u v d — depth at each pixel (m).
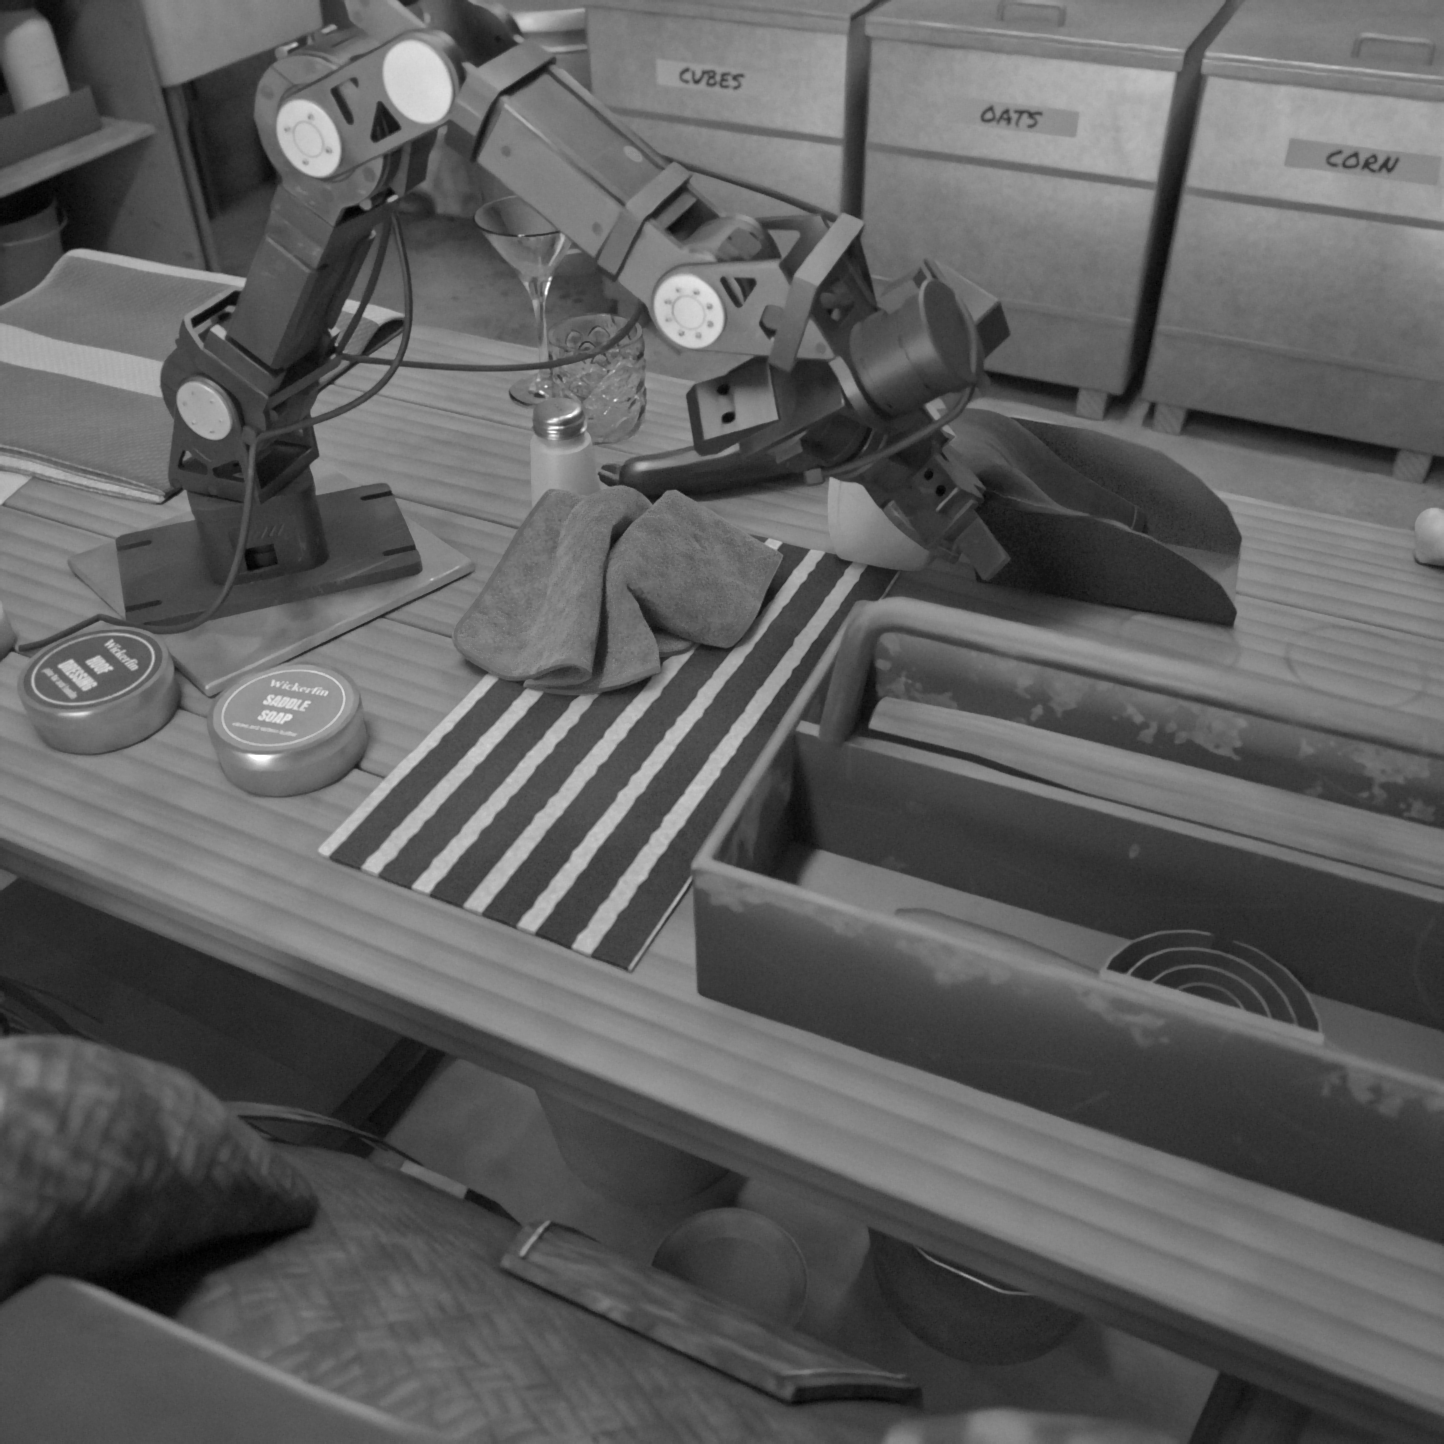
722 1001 0.755
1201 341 2.842
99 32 3.040
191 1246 0.550
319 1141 1.350
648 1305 0.626
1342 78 2.460
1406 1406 0.595
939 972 0.672
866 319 0.784
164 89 3.181
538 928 0.793
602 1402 0.537
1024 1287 0.667
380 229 3.948
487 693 0.956
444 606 1.044
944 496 0.849
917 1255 1.143
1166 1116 0.668
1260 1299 0.627
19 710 0.955
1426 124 2.457
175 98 3.199
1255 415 2.886
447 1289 0.589
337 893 0.822
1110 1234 0.652
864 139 3.014
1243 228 2.686
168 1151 0.522
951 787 0.762
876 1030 0.717
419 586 1.046
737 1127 0.698
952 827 0.779
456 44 0.744
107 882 0.836
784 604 1.034
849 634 0.724
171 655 0.984
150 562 1.055
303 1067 1.379
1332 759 0.798
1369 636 1.005
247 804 0.881
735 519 1.133
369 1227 0.624
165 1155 0.520
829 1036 0.736
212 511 0.989
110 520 1.141
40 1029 1.027
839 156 2.945
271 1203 0.580
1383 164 2.521
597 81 3.081
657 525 0.987
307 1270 0.574
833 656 0.828
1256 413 2.883
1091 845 0.747
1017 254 2.904
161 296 1.435
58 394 1.292
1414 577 1.060
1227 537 1.075
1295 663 0.981
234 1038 1.406
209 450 0.973
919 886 0.809
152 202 3.263
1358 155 2.529
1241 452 2.939
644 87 3.042
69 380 1.315
